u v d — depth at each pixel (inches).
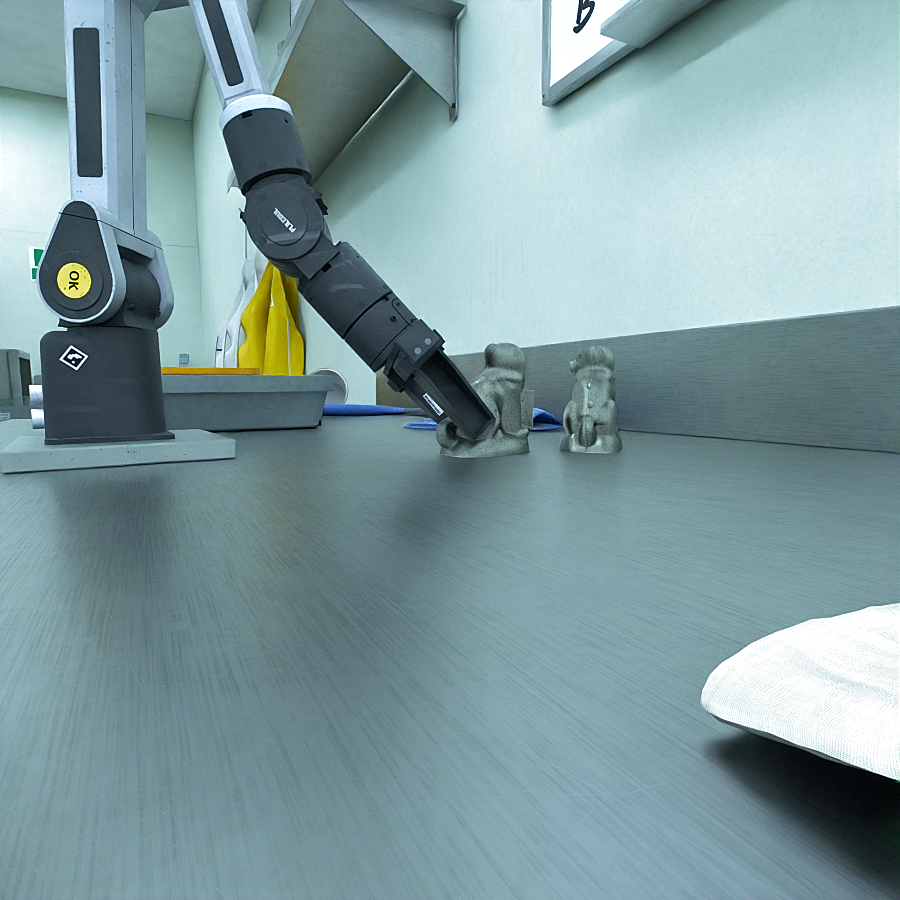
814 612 5.82
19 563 7.69
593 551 8.03
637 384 28.70
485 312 42.47
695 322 26.66
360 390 67.19
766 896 2.60
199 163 196.71
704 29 25.43
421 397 20.52
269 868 2.77
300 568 7.38
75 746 3.73
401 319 18.45
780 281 23.07
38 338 194.35
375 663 4.82
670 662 4.80
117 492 12.95
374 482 14.04
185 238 211.54
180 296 212.49
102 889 2.66
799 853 2.83
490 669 4.70
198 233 211.58
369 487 13.34
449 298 47.17
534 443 23.37
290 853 2.86
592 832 2.98
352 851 2.87
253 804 3.20
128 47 18.41
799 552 7.91
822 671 3.70
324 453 20.38
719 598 6.23
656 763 3.51
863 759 2.93
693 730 3.85
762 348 22.88
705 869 2.74
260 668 4.75
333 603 6.17
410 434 28.35
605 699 4.24
